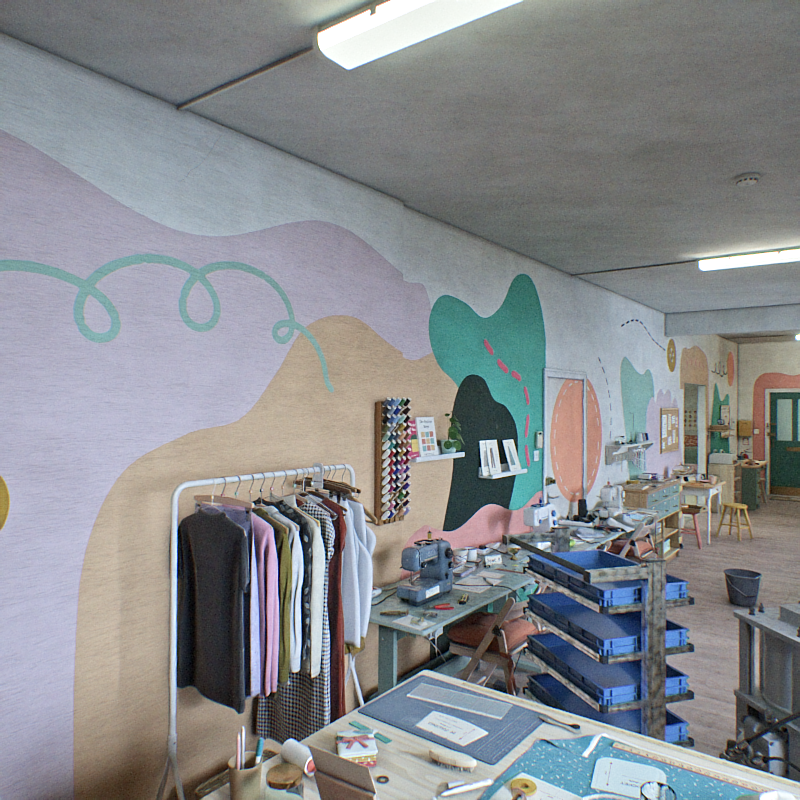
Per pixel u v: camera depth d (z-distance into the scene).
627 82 2.431
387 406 3.627
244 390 2.928
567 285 6.037
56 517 2.263
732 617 5.453
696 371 10.166
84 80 2.344
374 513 3.666
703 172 3.376
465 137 2.945
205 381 2.760
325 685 2.691
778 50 2.205
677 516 7.600
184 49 2.219
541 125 2.813
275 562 2.455
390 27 1.934
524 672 4.321
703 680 4.211
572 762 1.603
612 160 3.215
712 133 2.887
